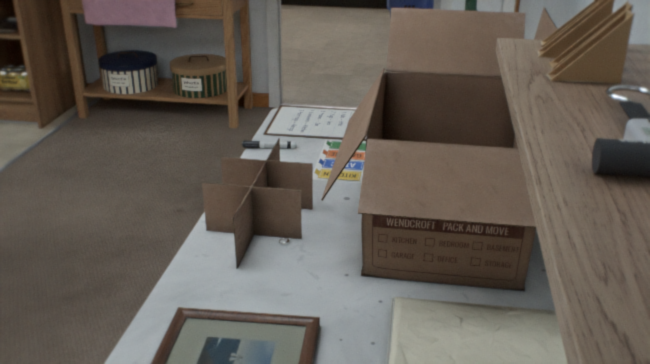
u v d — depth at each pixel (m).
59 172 3.410
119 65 3.924
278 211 1.385
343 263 1.326
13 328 2.319
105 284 2.551
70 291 2.511
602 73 0.839
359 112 1.460
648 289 0.453
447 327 1.106
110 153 3.620
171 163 3.512
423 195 1.094
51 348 2.229
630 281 0.461
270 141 1.815
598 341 0.406
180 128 3.940
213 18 3.691
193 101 3.921
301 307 1.200
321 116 2.023
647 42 1.036
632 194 0.576
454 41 1.507
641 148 0.591
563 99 0.788
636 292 0.450
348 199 1.563
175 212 3.049
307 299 1.221
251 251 1.363
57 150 3.652
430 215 1.073
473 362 1.032
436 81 1.508
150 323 1.158
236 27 4.089
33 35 3.772
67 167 3.462
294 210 1.378
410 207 1.083
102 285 2.546
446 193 1.093
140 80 3.992
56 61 4.023
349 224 1.461
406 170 1.122
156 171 3.426
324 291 1.243
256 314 1.150
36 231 2.894
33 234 2.872
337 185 1.626
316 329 1.116
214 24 4.102
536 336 1.088
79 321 2.354
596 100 0.786
